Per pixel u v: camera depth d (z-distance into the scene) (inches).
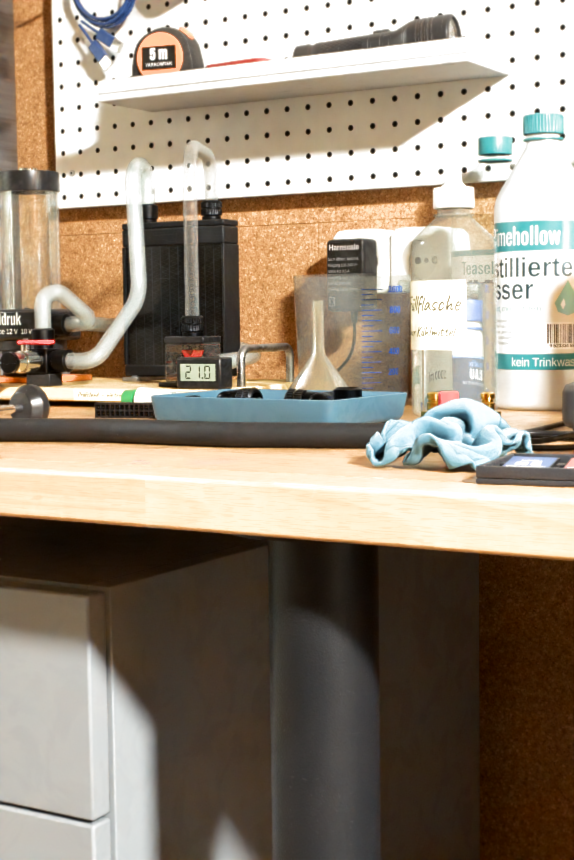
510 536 25.84
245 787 41.26
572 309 47.13
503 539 25.91
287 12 60.08
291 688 30.37
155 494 29.82
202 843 39.47
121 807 36.31
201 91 58.20
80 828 35.71
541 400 47.26
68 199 66.75
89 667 35.20
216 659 39.79
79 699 35.41
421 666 50.94
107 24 63.90
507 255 47.52
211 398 42.65
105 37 63.93
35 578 37.00
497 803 58.88
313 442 35.20
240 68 56.95
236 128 61.79
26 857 36.71
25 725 36.38
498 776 58.76
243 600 40.88
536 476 27.11
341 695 30.17
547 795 57.72
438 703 52.25
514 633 57.92
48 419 38.13
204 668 39.30
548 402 47.24
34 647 36.03
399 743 49.64
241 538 43.16
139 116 64.34
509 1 55.08
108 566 38.63
